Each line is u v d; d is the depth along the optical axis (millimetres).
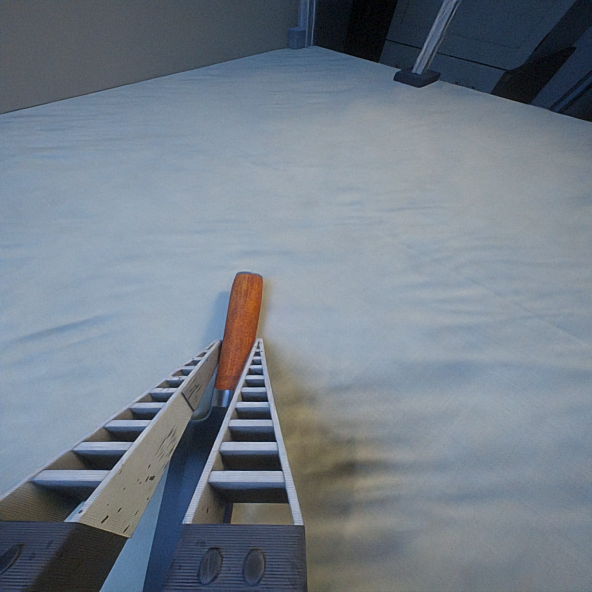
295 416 122
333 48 1490
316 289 161
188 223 192
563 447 116
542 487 108
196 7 311
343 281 165
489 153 253
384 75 362
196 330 145
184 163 235
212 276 166
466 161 244
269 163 237
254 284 136
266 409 76
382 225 194
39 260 171
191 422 111
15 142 251
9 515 51
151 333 144
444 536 99
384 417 122
